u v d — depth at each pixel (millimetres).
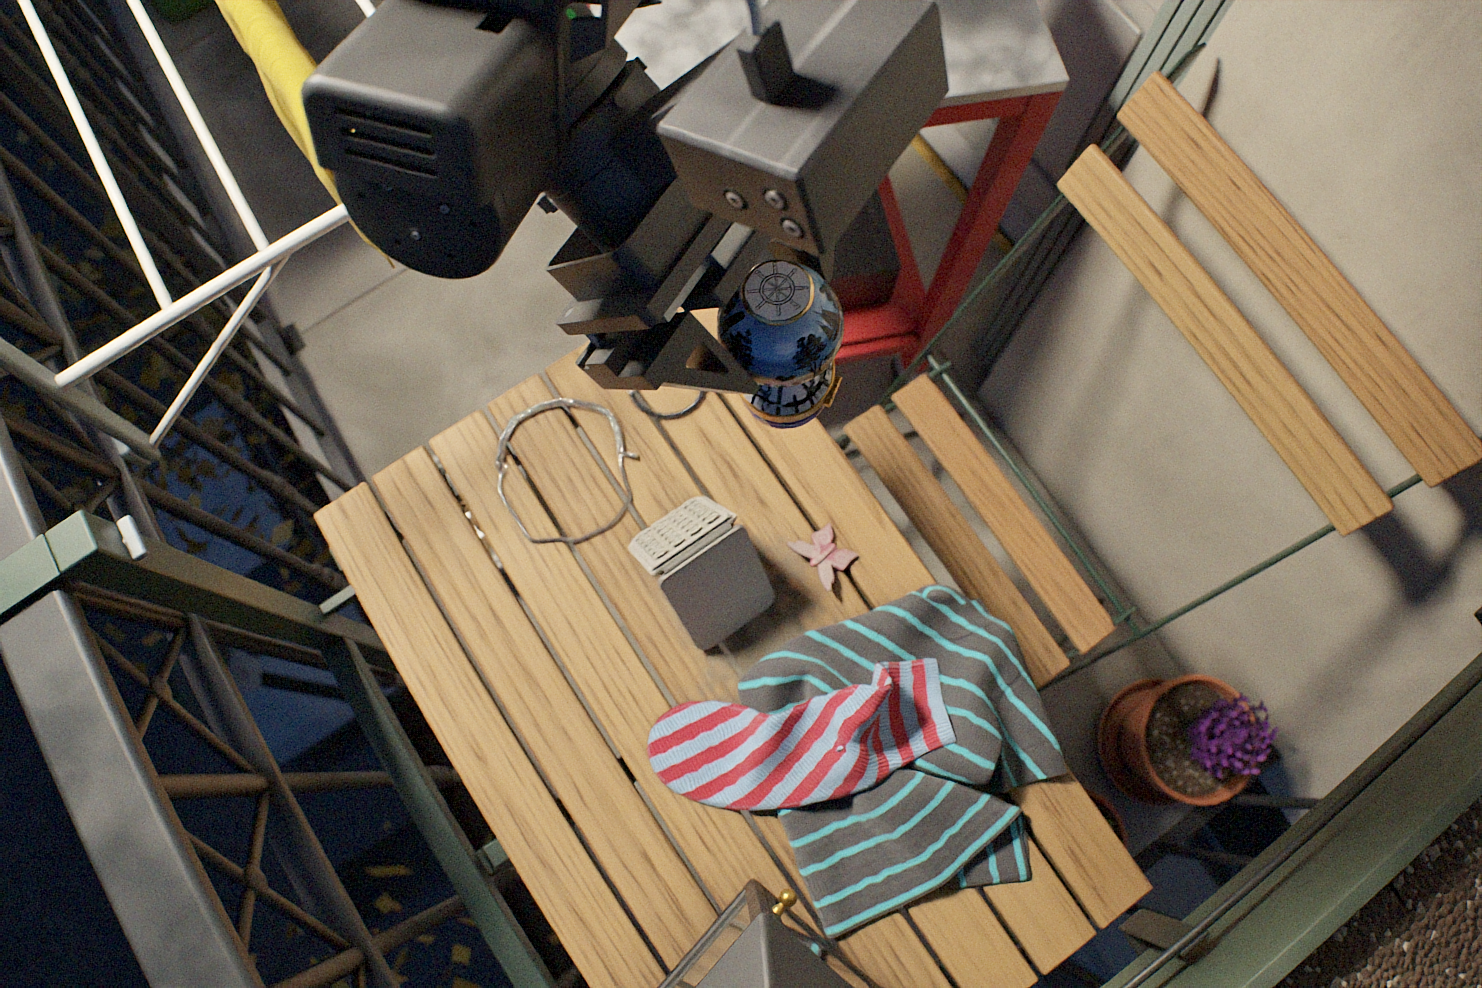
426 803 680
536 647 676
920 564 693
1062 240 1124
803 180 222
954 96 781
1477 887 447
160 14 1699
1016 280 1269
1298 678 1121
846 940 624
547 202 355
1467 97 568
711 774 650
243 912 432
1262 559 1061
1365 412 801
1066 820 644
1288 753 1234
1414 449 681
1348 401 813
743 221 256
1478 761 462
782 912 535
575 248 376
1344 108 653
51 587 413
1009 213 1547
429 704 664
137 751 397
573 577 689
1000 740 632
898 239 1332
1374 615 932
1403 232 668
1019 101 807
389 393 1505
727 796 644
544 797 648
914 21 232
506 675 670
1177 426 1073
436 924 654
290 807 535
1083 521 1417
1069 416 1282
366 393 1505
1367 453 825
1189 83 772
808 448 716
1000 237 1577
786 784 638
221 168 546
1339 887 450
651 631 679
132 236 532
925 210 1595
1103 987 542
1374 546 880
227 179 544
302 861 527
